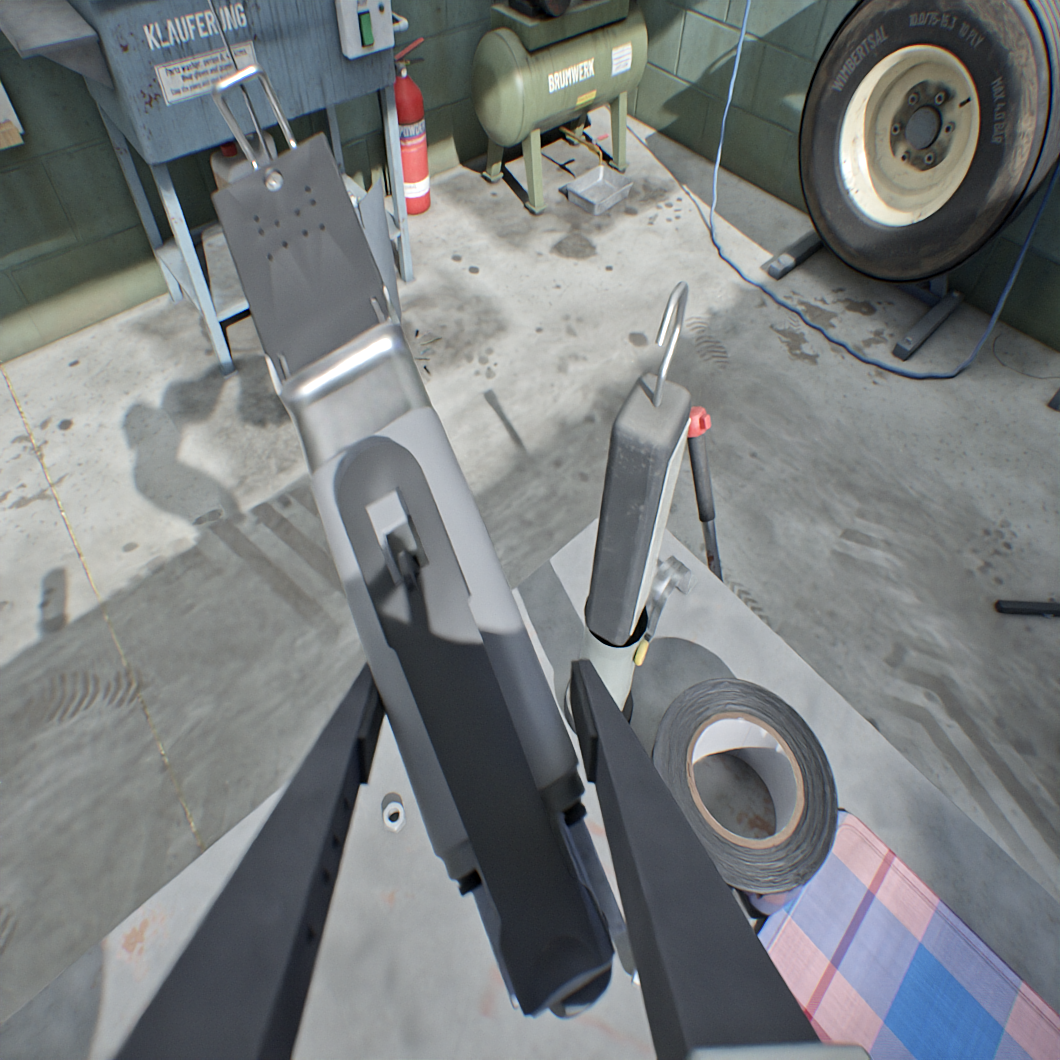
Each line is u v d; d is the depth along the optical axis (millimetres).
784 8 2503
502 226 2645
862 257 2220
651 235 2637
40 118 1861
